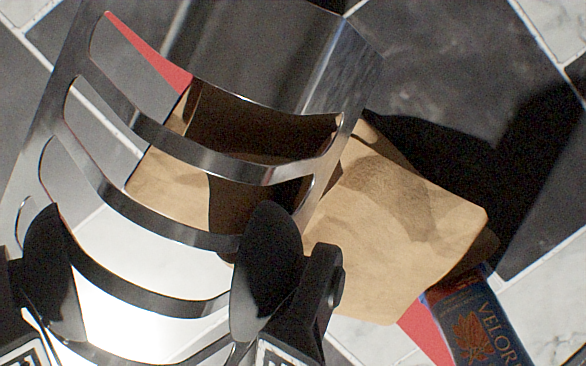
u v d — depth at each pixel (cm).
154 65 43.8
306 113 27.0
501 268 51.8
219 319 50.8
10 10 41.6
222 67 24.8
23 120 44.1
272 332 24.0
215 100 43.1
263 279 25.4
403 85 45.9
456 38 45.2
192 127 43.8
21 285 26.1
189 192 46.1
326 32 25.5
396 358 53.7
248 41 24.7
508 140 48.1
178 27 25.3
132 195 46.0
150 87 44.2
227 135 44.5
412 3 44.1
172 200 46.3
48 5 41.8
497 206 49.9
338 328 52.1
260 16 24.5
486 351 45.1
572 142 48.7
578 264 52.4
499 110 47.3
